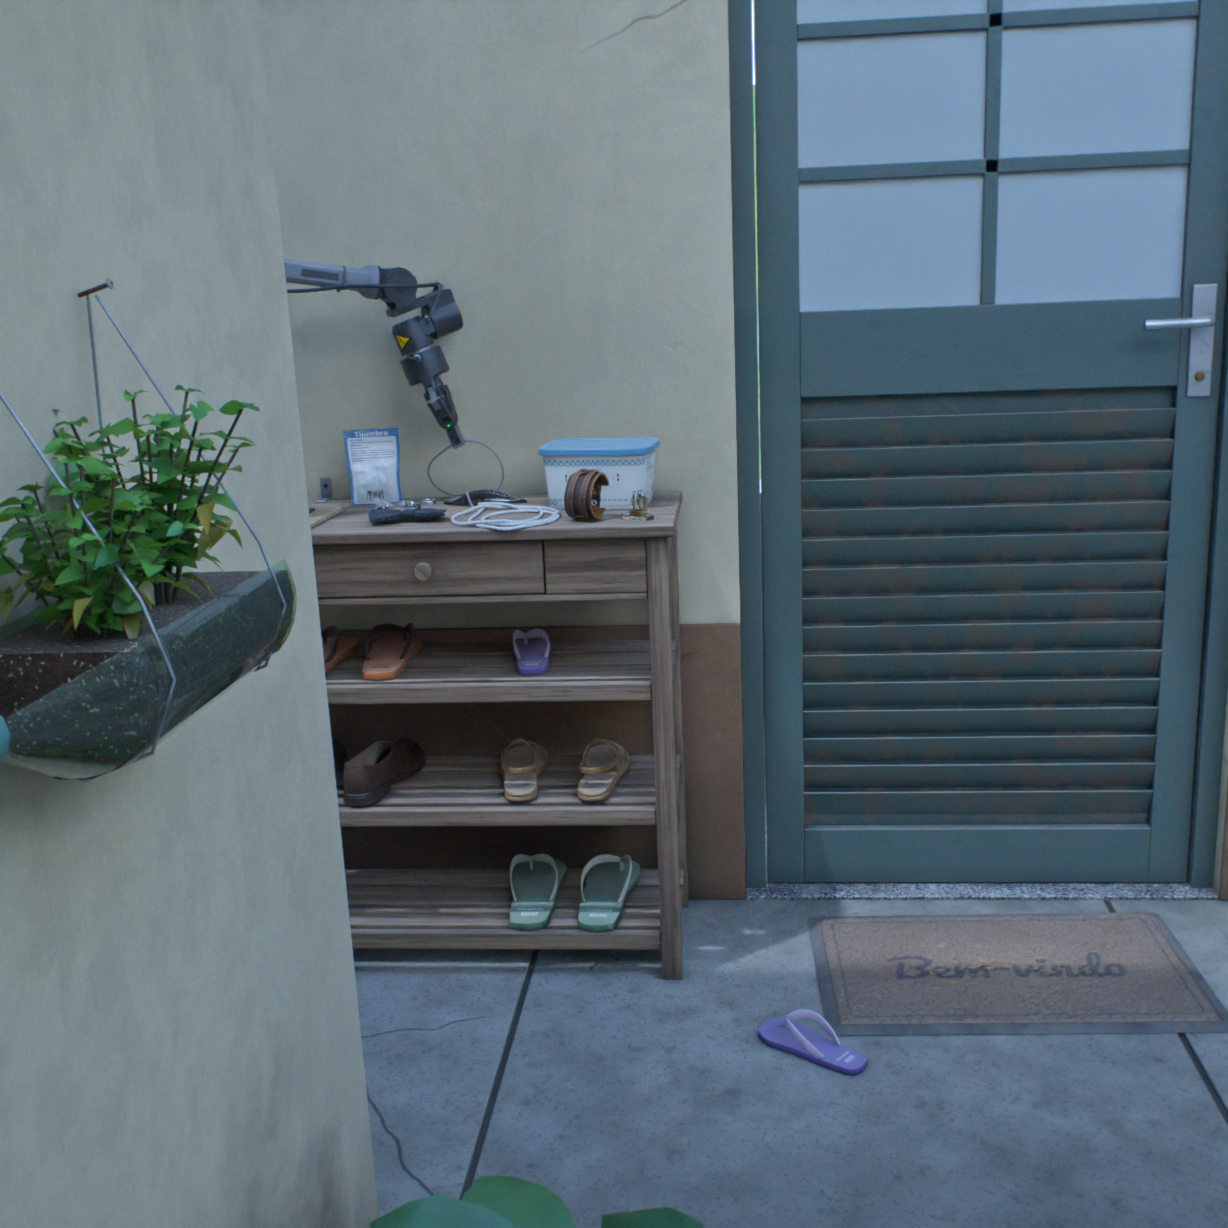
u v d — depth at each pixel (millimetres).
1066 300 2384
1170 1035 2142
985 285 2380
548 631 2541
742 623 2548
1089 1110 1968
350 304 2431
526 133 2332
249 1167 1069
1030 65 2294
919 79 2315
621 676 2279
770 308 2417
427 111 2337
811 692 2594
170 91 958
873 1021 2198
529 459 2474
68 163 811
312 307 2438
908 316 2400
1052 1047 2124
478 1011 2296
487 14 2289
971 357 2409
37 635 712
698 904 2635
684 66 2283
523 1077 2106
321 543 2207
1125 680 2529
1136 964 2332
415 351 2334
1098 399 2427
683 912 2606
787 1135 1942
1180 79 2280
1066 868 2634
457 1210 1082
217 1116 1007
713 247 2353
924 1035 2171
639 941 2357
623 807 2306
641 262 2370
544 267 2386
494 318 2416
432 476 2497
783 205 2371
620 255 2370
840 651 2584
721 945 2477
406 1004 2327
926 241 2379
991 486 2468
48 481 773
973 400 2446
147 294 915
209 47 1031
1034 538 2479
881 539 2502
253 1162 1078
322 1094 1252
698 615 2520
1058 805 2615
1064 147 2322
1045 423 2432
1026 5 2272
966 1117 1964
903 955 2395
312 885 1235
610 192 2345
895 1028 2183
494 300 2408
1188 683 2522
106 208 858
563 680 2283
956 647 2560
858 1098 2019
